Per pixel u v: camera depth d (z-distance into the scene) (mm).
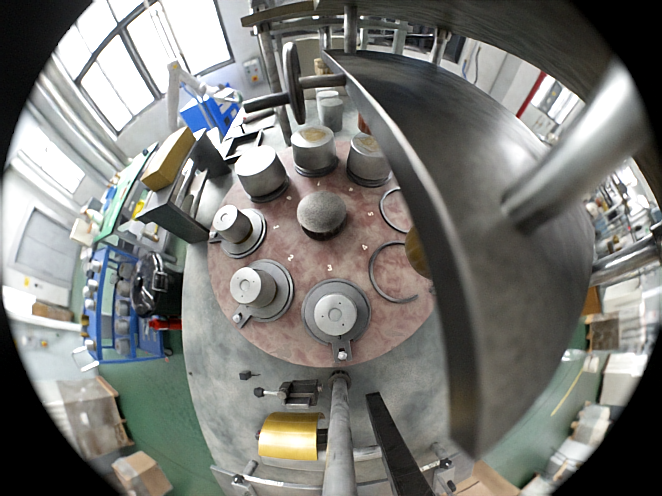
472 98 117
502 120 100
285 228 432
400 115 79
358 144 407
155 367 811
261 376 345
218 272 385
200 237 489
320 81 134
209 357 355
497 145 74
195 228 431
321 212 390
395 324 329
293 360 302
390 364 357
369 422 282
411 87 106
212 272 385
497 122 94
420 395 307
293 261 395
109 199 646
